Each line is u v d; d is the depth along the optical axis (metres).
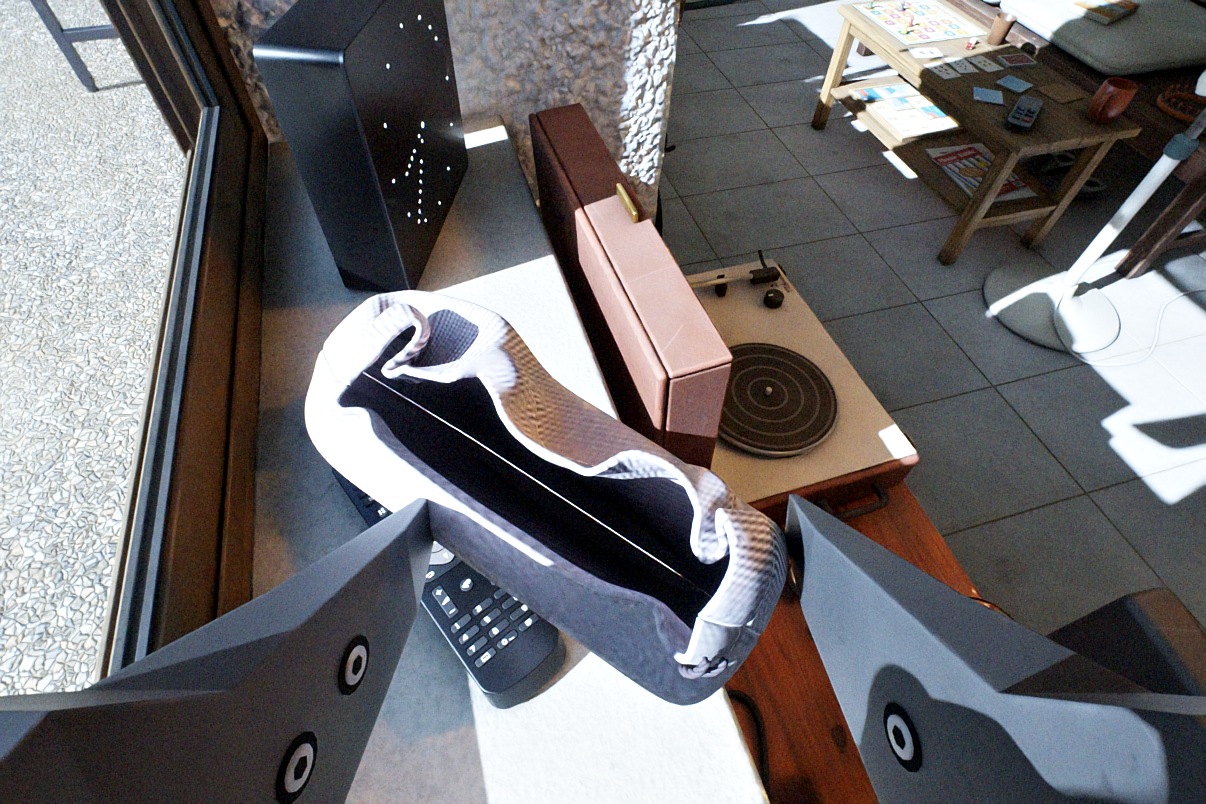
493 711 0.336
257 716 0.073
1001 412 1.616
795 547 0.118
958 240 1.887
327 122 0.406
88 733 0.052
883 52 2.025
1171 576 1.353
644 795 0.315
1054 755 0.060
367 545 0.102
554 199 0.624
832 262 1.965
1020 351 1.749
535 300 0.530
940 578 0.704
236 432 0.404
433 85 0.525
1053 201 1.906
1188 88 1.902
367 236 0.479
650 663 0.114
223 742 0.068
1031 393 1.657
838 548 0.100
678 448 0.512
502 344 0.122
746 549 0.102
